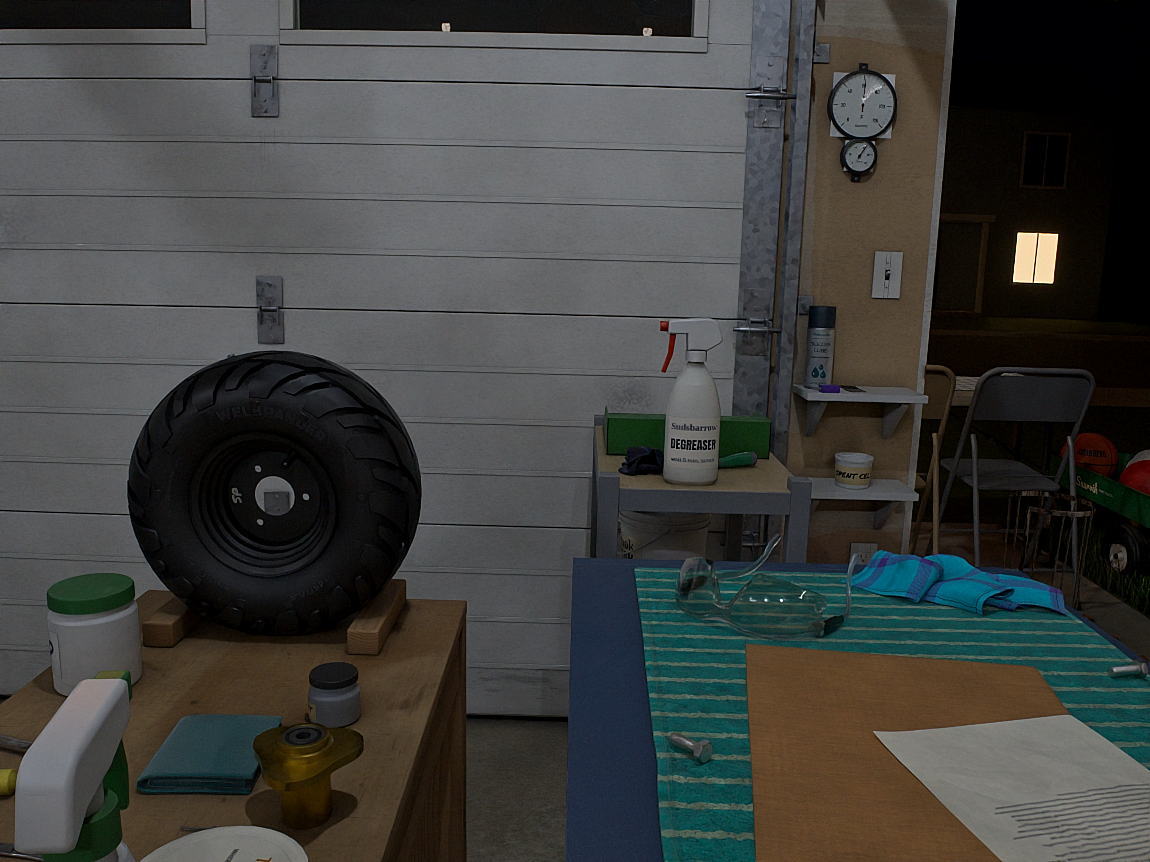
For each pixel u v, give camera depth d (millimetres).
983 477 3505
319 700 907
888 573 855
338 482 1072
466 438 2300
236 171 2184
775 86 2132
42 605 2392
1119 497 3612
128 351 2267
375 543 1083
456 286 2230
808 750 556
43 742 383
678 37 2115
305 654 1082
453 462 2312
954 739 570
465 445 2303
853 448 2345
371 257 2219
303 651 1090
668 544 1944
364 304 2240
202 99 2154
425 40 2121
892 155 2211
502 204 2193
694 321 1537
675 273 2219
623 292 2228
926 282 2267
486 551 2354
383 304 2239
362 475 1064
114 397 2290
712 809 499
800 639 730
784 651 699
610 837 479
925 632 749
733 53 2124
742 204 2187
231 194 2192
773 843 464
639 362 2260
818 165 2218
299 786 712
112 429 2305
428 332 2251
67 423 2304
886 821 484
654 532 1937
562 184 2183
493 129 2161
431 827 1293
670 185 2181
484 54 2130
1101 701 631
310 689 922
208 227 2209
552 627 2388
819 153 2213
